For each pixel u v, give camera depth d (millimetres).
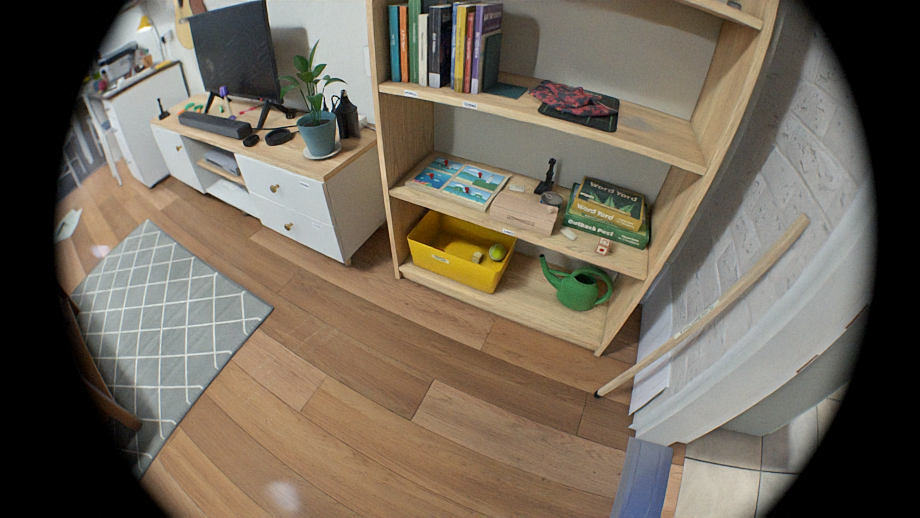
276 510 667
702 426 710
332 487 751
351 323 1166
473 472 821
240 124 1140
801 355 441
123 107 1318
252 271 1304
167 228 1458
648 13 673
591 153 988
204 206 1610
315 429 872
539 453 865
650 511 700
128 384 813
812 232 387
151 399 806
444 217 1391
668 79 753
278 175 1073
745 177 697
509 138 1079
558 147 1024
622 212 880
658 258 772
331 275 1324
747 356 516
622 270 843
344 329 1145
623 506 724
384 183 1017
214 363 969
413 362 1073
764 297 493
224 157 1361
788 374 514
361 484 770
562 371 1069
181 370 920
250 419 858
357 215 1232
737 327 558
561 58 848
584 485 787
